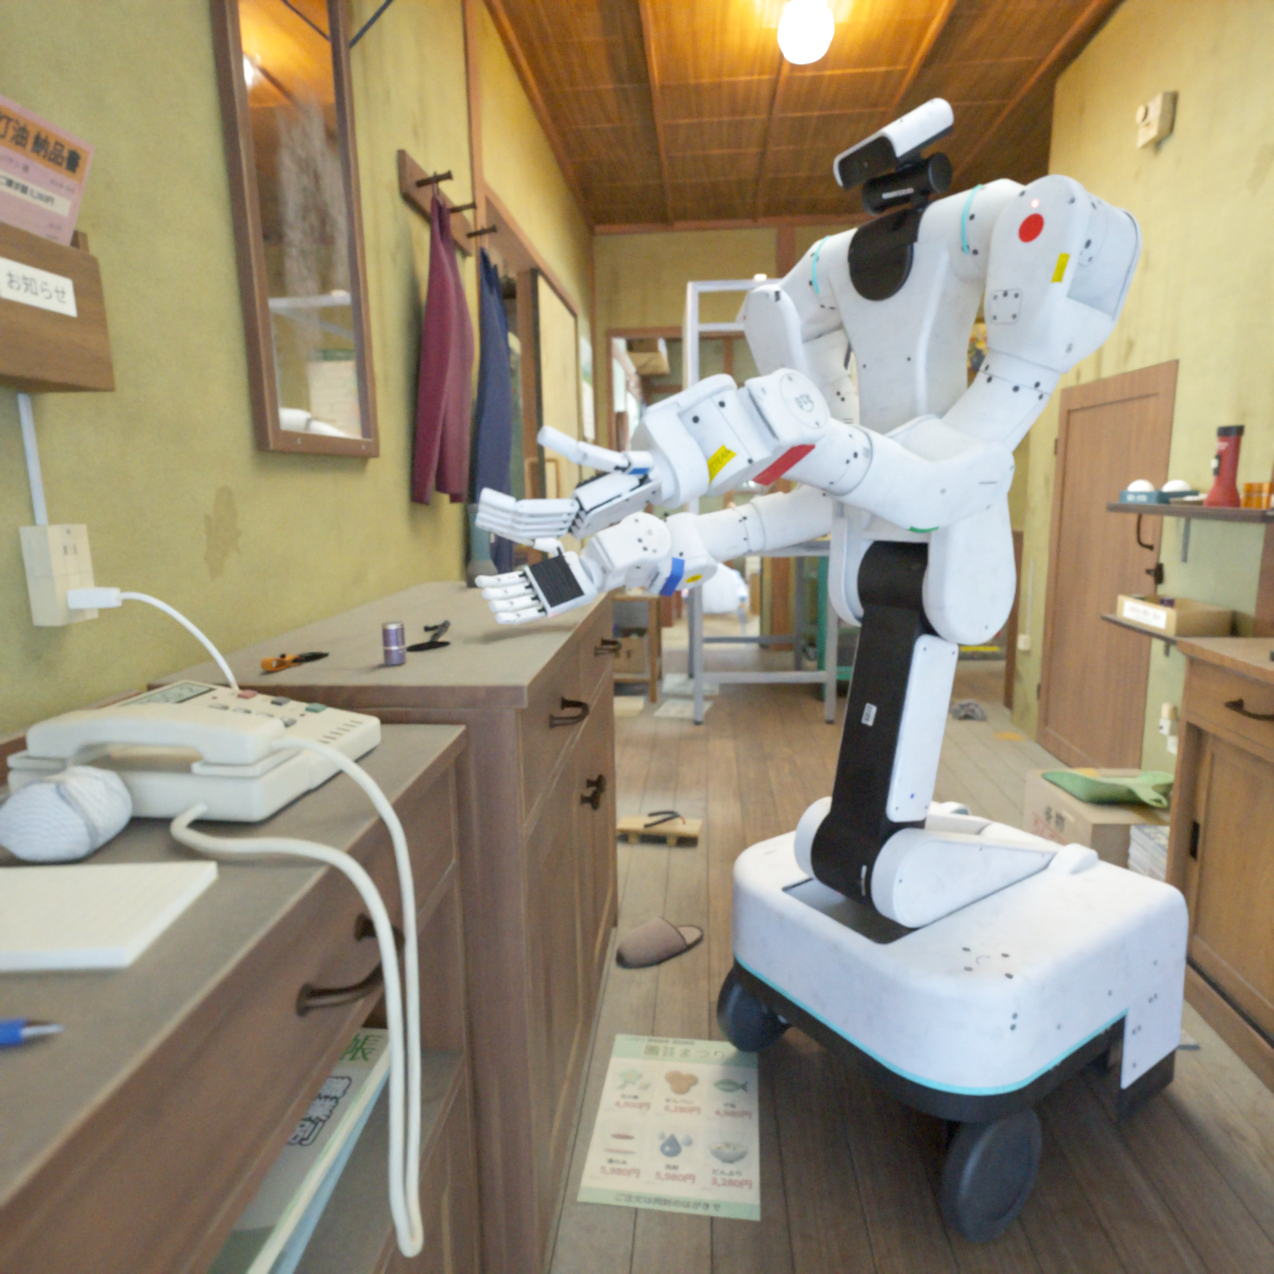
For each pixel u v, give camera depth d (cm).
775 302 125.7
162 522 97.8
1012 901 126.0
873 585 122.5
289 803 67.1
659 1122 134.5
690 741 329.2
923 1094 109.8
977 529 112.3
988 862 127.2
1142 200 244.0
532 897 98.2
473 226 229.3
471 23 224.8
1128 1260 110.6
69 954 44.3
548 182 340.2
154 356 96.7
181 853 58.3
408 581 178.0
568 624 125.2
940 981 107.0
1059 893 128.2
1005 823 246.9
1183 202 223.4
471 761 90.7
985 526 113.2
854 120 335.8
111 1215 37.7
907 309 109.3
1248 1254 111.5
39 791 56.0
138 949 45.6
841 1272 109.2
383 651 98.5
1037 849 134.9
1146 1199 119.6
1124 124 254.9
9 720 76.6
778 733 337.5
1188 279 220.8
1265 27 192.4
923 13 260.6
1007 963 110.1
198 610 104.6
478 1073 97.4
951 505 97.5
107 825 58.2
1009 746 316.5
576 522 78.4
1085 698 280.4
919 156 108.7
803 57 254.9
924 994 107.3
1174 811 164.5
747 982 135.9
